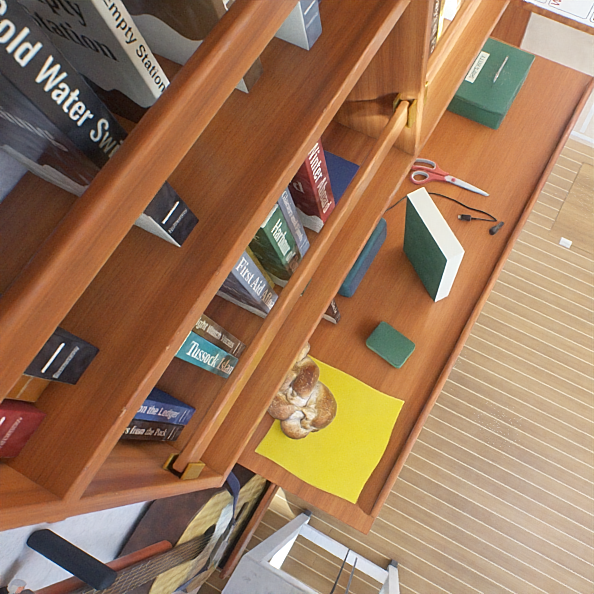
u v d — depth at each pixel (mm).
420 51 560
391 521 1733
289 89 407
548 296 1959
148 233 372
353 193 605
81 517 728
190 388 662
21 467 326
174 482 487
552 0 1163
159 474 487
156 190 274
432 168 1096
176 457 527
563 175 2110
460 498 1752
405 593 1669
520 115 1132
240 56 286
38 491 312
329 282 702
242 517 1273
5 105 240
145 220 336
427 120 776
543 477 1768
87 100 239
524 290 1967
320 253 592
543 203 2074
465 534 1719
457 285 1018
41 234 373
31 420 323
